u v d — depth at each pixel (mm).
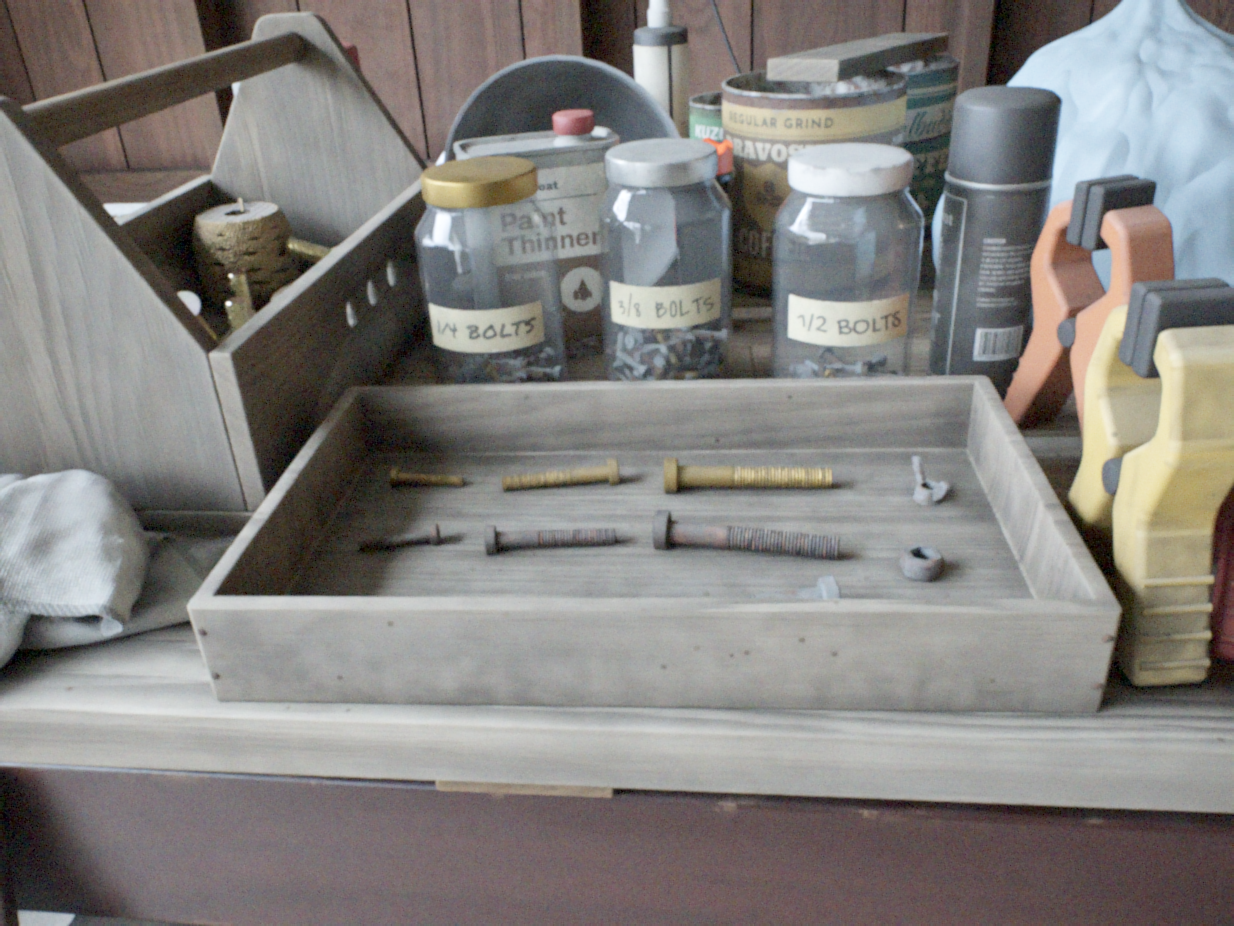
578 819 512
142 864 570
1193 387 412
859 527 577
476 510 615
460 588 545
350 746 483
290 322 639
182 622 548
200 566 590
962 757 447
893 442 651
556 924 551
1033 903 501
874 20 1634
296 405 648
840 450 656
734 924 534
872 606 437
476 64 1731
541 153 757
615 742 464
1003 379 717
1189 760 435
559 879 534
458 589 545
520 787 502
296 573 564
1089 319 599
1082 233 592
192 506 620
